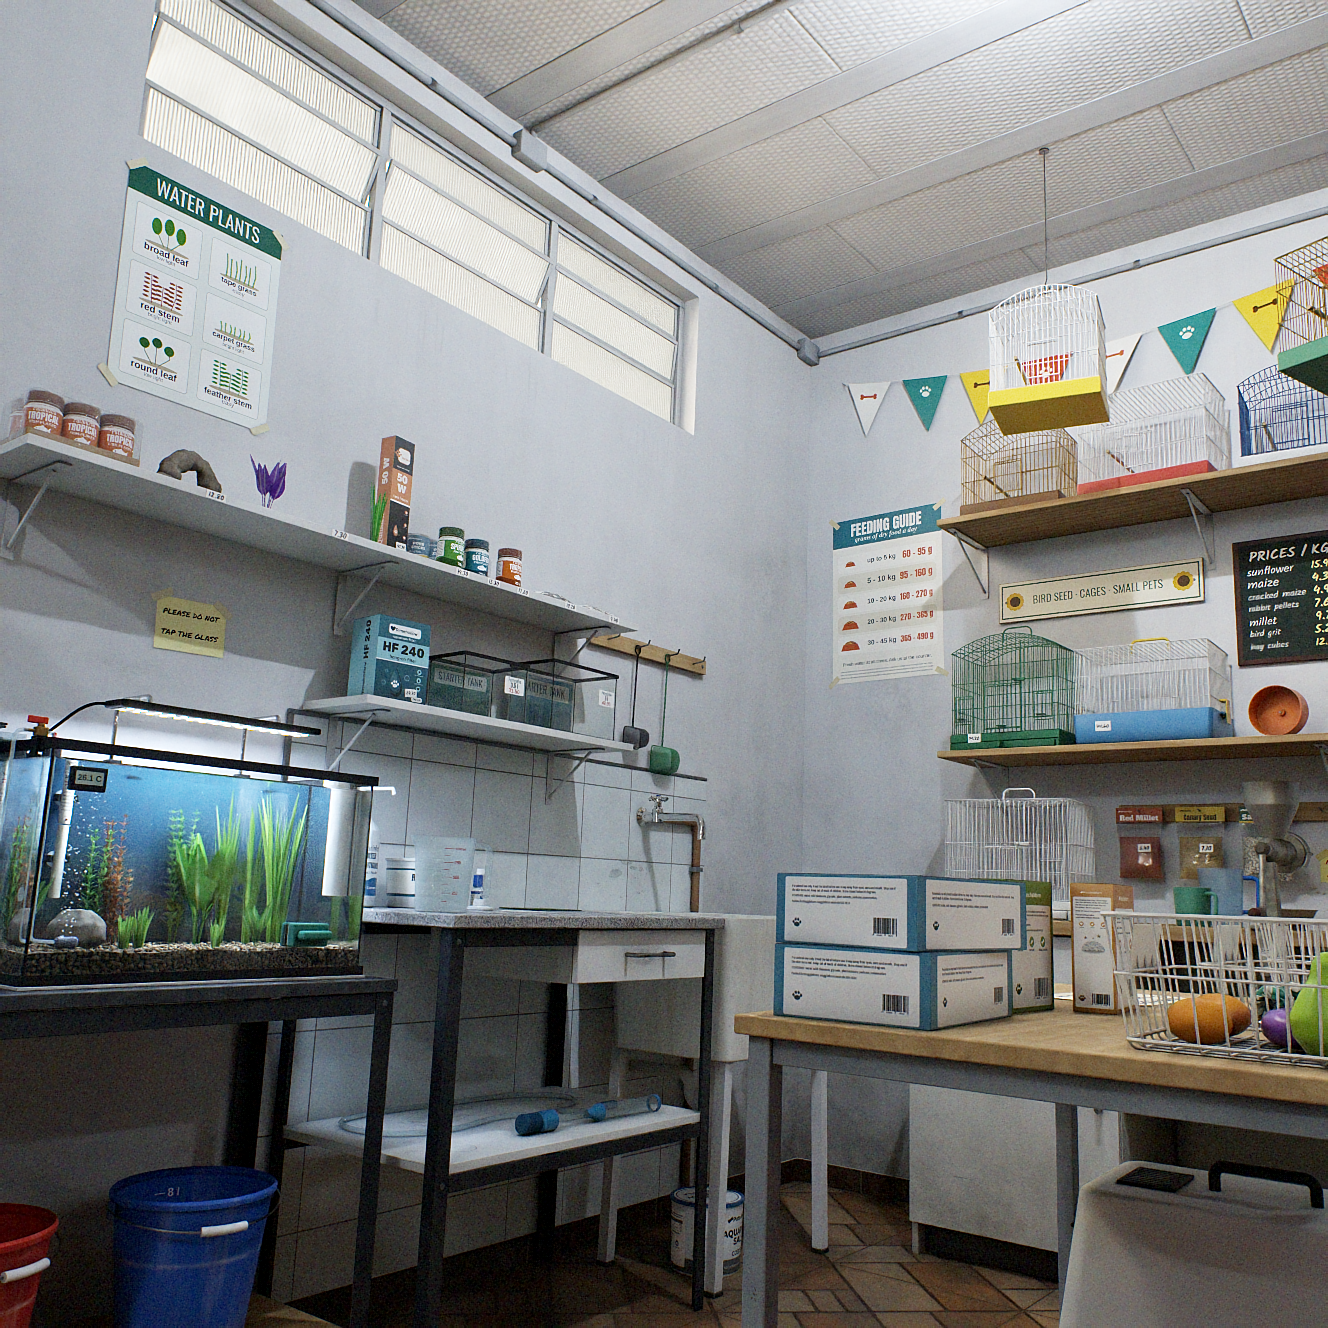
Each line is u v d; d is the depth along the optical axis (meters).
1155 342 3.639
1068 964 2.992
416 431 2.871
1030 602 3.731
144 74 2.381
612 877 3.294
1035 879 3.587
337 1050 2.542
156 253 2.367
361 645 2.567
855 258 3.875
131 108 2.352
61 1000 1.688
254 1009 1.932
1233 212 3.543
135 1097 2.196
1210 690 3.371
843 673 4.119
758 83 3.059
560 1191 3.035
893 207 3.583
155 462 2.331
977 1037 1.189
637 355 3.712
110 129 2.314
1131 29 2.824
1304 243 3.419
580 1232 3.078
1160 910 3.353
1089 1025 1.356
